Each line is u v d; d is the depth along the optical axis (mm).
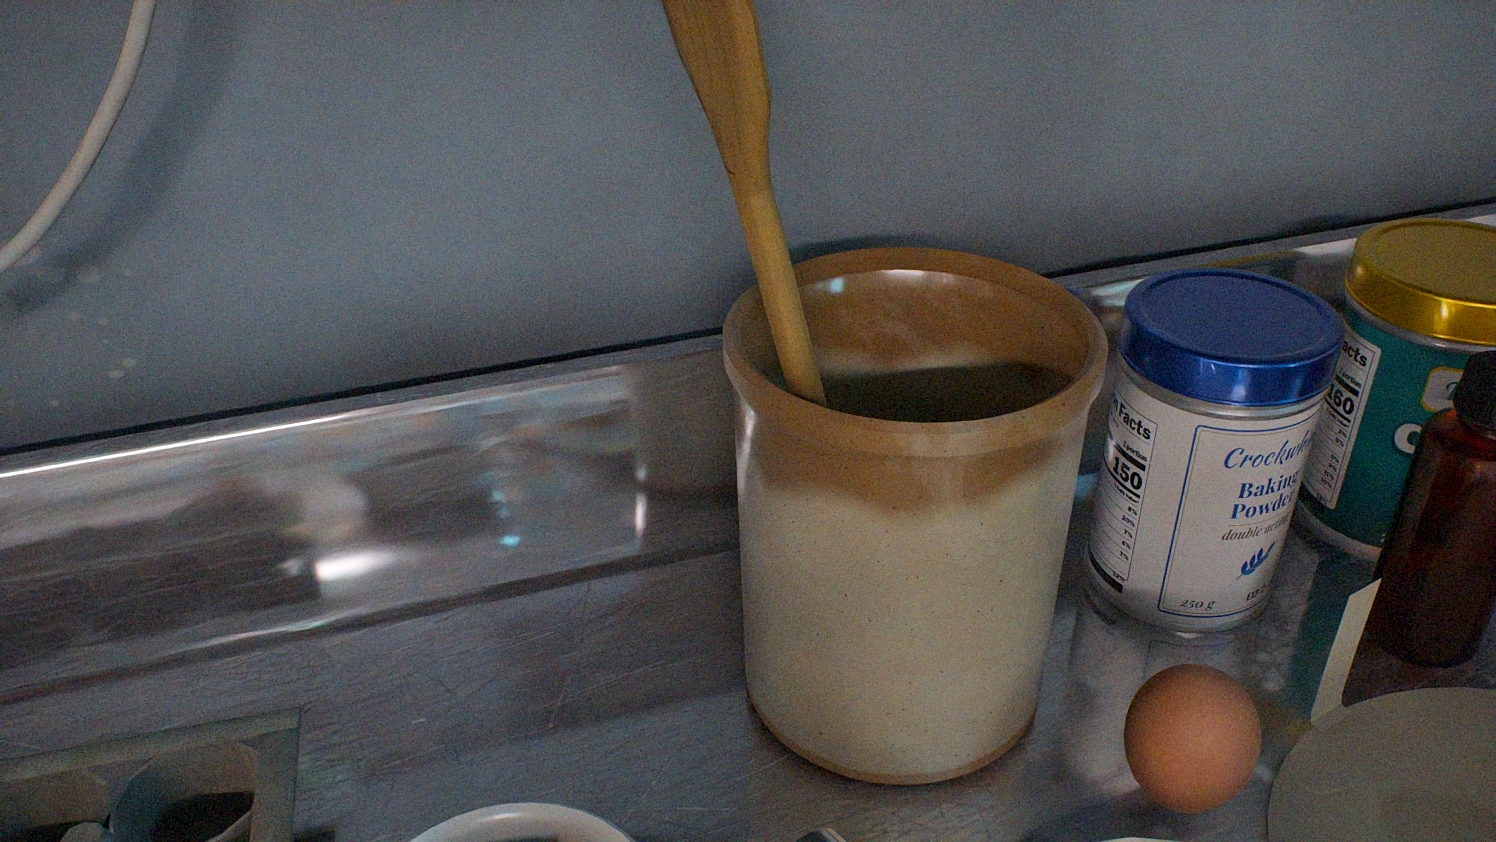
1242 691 422
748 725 484
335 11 452
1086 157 583
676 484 553
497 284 527
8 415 493
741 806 452
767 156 327
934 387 489
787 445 392
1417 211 665
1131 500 509
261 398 521
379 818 450
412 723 488
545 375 512
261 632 527
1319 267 604
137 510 482
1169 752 417
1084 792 454
